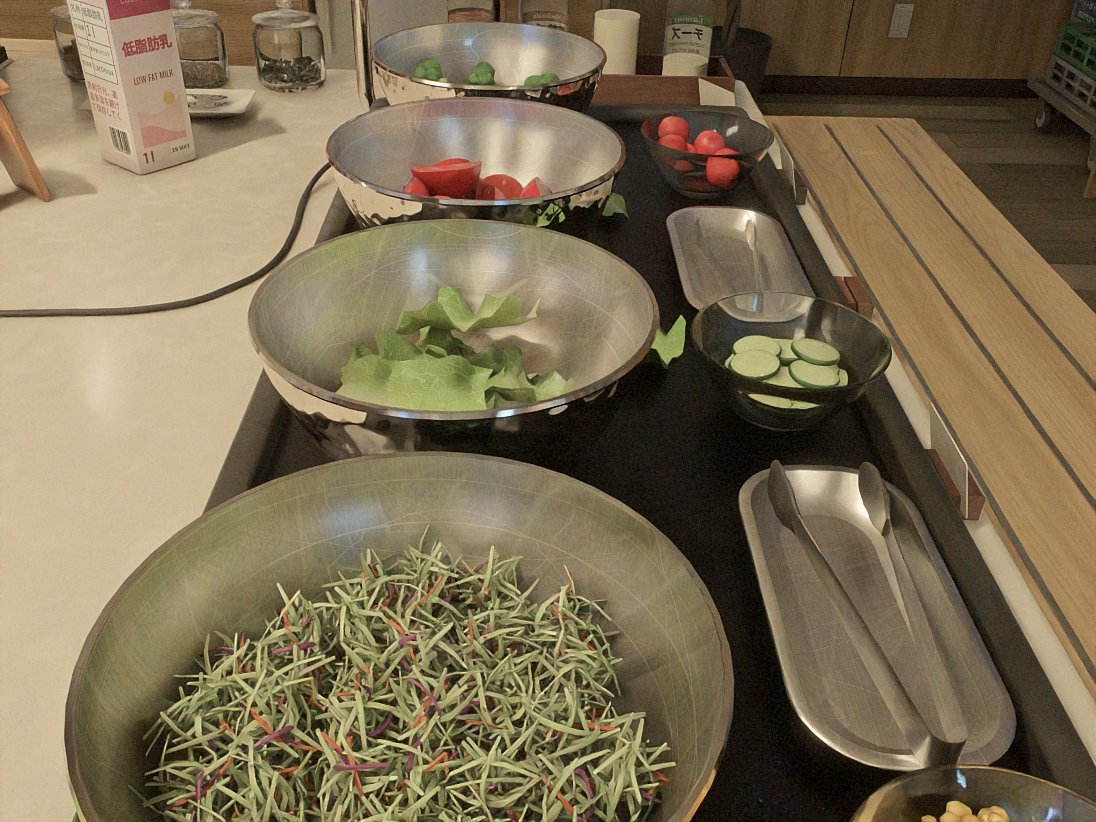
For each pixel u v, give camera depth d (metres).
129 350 0.817
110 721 0.373
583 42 1.068
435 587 0.439
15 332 0.835
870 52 4.007
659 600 0.428
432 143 0.898
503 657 0.425
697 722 0.384
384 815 0.351
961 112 3.943
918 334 0.977
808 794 0.446
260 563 0.451
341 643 0.417
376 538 0.475
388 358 0.666
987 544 0.654
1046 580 0.702
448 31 1.102
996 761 0.464
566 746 0.384
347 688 0.414
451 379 0.567
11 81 1.360
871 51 4.005
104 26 1.031
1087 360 0.946
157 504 0.663
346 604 0.436
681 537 0.582
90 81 1.089
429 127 0.894
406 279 0.685
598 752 0.380
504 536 0.475
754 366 0.656
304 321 0.636
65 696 0.535
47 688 0.539
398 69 1.068
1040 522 0.752
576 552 0.461
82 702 0.354
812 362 0.663
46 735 0.515
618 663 0.446
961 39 3.985
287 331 0.619
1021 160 3.528
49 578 0.605
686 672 0.405
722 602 0.540
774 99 4.026
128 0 1.031
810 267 0.839
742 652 0.512
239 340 0.835
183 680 0.418
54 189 1.075
